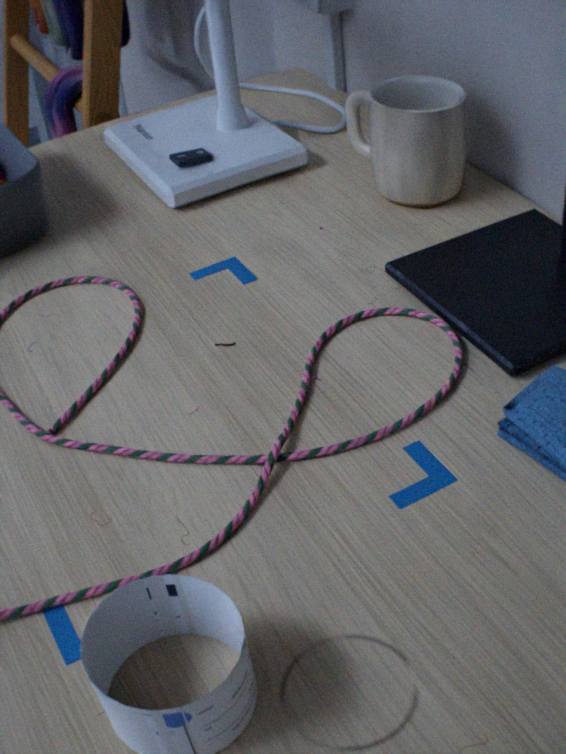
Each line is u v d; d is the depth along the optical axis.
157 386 0.604
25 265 0.740
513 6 0.668
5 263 0.746
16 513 0.527
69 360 0.635
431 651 0.433
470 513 0.498
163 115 0.891
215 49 0.794
